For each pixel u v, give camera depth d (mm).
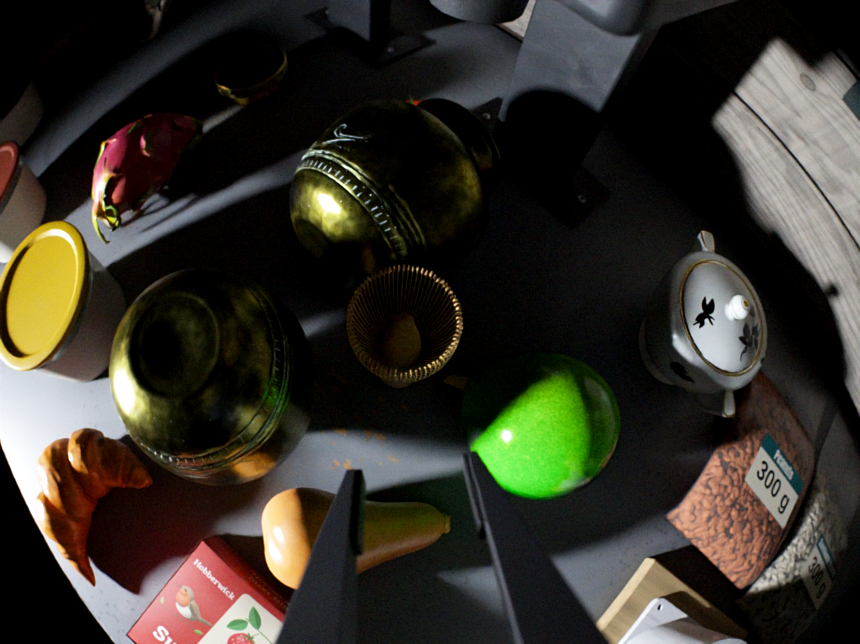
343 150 241
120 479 260
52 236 245
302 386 244
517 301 358
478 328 349
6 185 249
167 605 230
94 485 245
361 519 120
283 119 390
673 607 278
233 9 447
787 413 328
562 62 276
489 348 345
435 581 291
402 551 266
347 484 131
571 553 306
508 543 99
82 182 351
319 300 342
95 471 245
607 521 315
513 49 455
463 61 437
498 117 373
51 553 884
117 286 308
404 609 283
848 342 329
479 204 268
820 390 373
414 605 284
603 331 359
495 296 358
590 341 356
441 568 295
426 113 250
